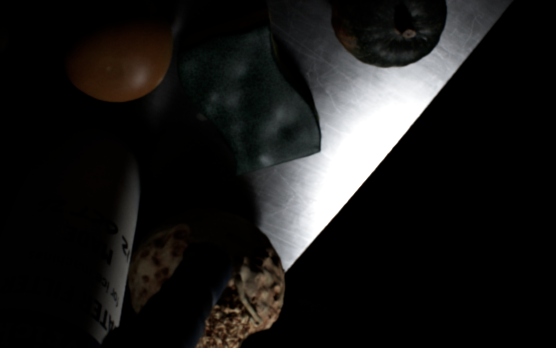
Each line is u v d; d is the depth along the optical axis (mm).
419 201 985
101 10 323
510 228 524
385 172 944
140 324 163
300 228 495
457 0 383
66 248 304
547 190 500
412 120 438
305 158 453
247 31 360
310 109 397
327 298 1115
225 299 397
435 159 935
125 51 327
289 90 387
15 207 340
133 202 382
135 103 417
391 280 1096
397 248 1047
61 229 313
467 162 942
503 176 506
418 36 347
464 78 850
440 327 603
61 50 333
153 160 446
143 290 412
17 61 391
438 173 952
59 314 270
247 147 412
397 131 443
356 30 344
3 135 425
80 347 266
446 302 579
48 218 318
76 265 299
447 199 986
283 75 381
